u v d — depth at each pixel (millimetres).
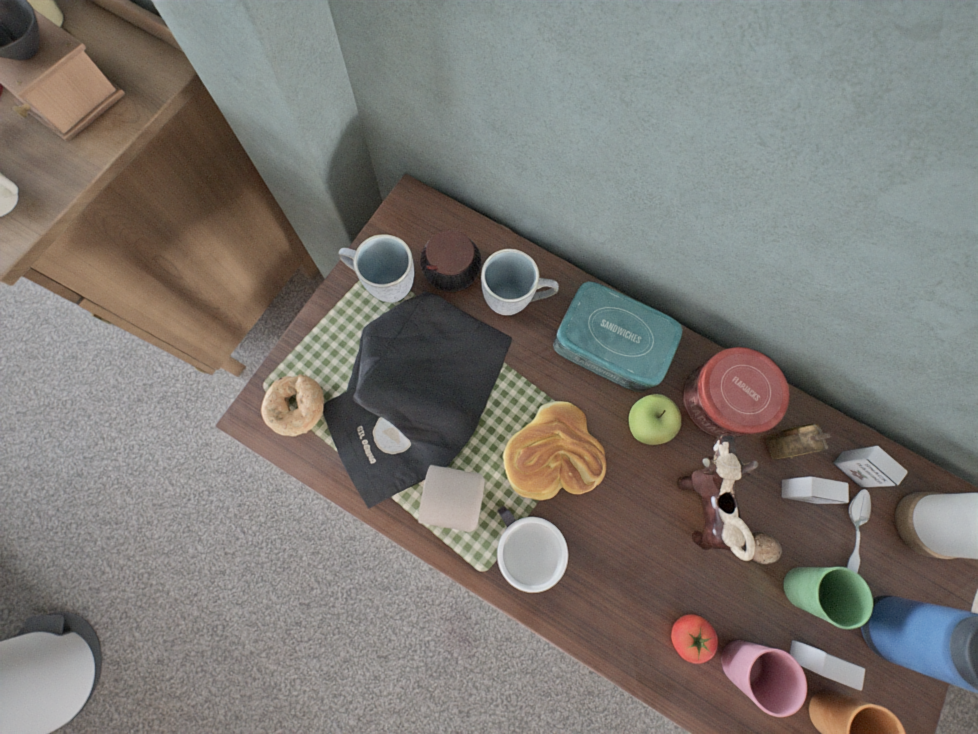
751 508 805
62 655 1384
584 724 1484
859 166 505
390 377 783
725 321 851
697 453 826
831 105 470
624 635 750
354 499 788
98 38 979
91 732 1437
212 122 1081
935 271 560
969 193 472
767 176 571
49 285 953
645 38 510
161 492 1615
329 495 789
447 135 822
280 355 845
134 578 1546
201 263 1269
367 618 1539
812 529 800
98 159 909
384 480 792
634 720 1492
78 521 1584
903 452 838
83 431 1657
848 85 449
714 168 600
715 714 727
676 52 506
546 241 936
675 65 518
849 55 429
